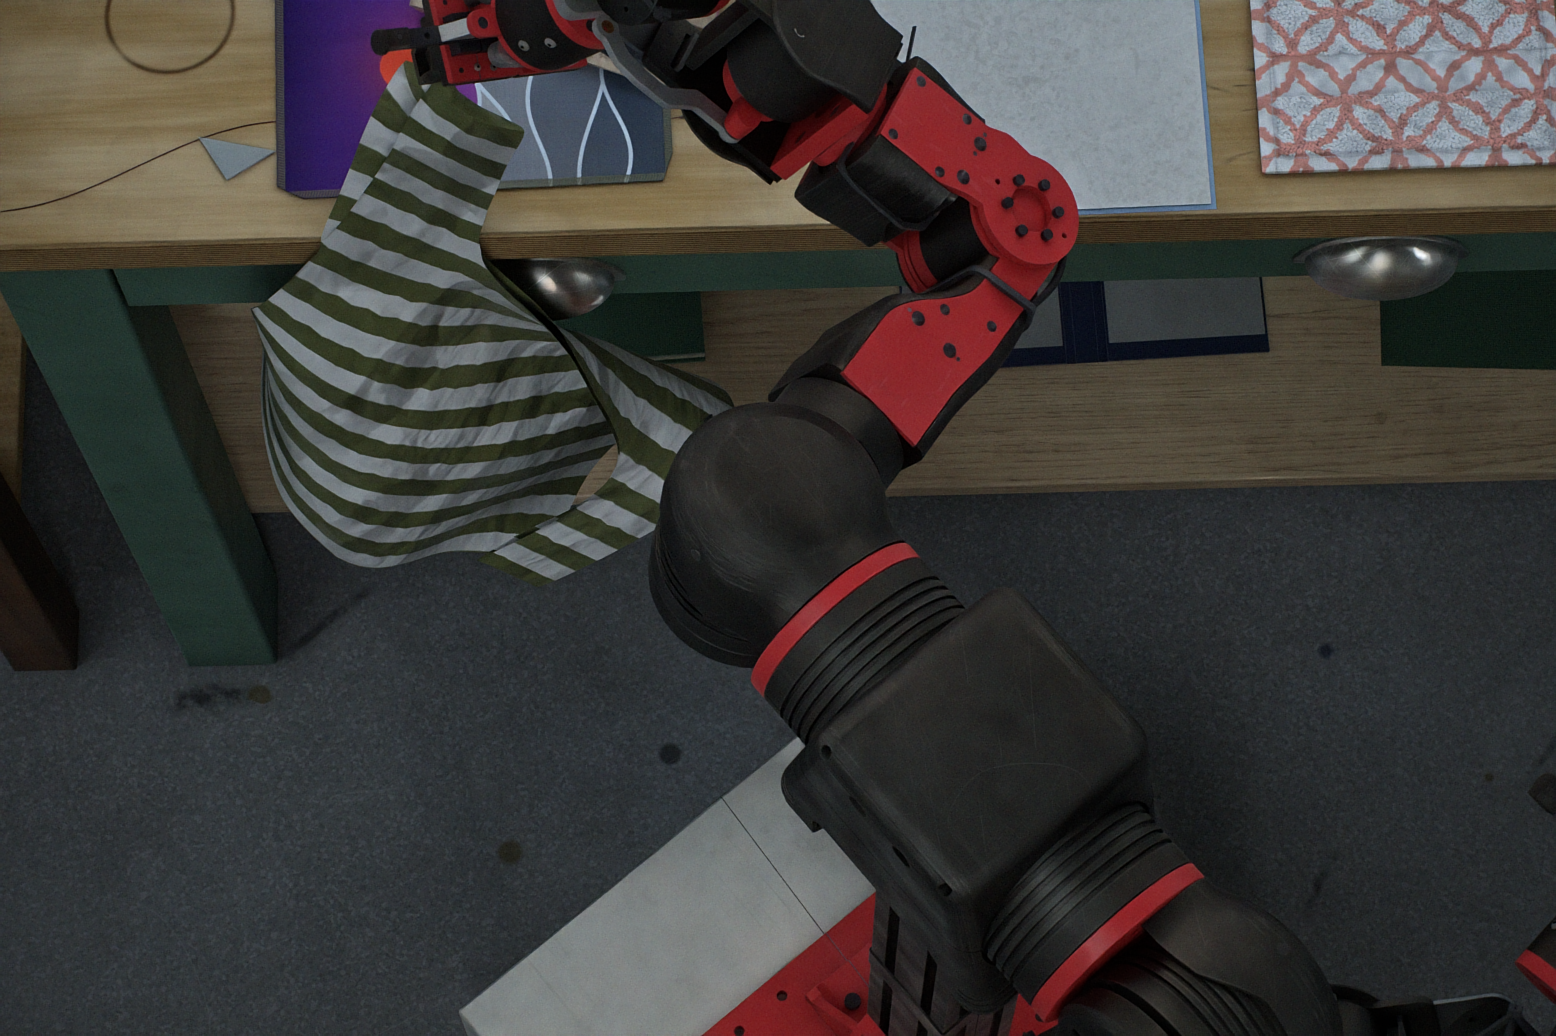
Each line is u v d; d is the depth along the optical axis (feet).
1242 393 9.702
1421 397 9.694
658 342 9.688
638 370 7.870
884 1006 7.528
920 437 6.198
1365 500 10.200
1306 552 10.156
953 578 10.141
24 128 7.333
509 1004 8.219
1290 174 7.281
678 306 9.718
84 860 9.921
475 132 6.864
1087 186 7.272
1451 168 7.282
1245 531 10.175
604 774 9.982
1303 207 7.260
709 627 6.083
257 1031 9.778
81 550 10.186
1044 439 9.668
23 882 9.905
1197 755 9.984
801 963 8.209
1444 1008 6.474
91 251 7.287
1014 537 10.176
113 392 8.240
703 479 5.959
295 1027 9.780
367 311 7.434
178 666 10.083
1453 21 7.363
